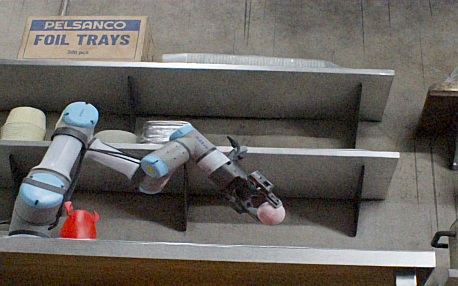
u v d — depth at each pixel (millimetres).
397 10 2931
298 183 2447
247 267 1825
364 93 2536
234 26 2896
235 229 2474
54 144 2037
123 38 2542
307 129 2662
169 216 2499
